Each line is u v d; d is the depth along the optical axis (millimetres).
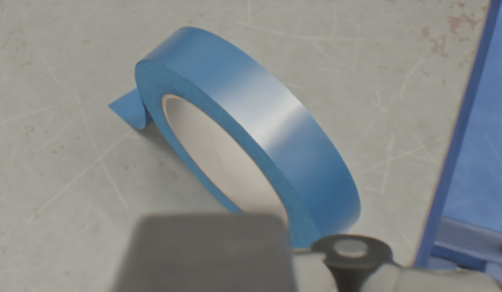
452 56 349
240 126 240
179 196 334
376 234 300
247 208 302
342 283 118
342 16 382
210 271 56
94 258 323
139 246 62
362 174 319
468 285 110
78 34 419
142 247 61
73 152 364
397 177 314
